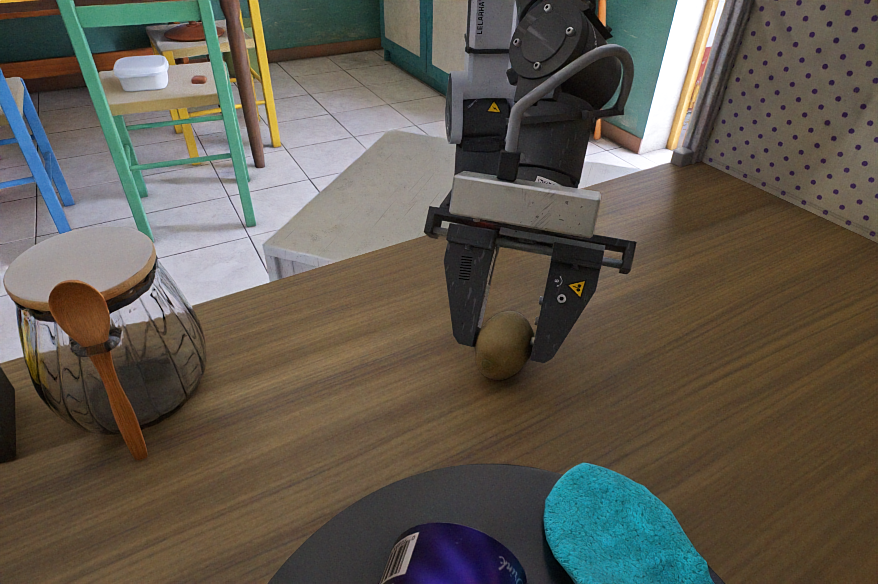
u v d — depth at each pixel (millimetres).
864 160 573
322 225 752
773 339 466
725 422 397
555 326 397
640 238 584
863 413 406
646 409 405
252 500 343
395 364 436
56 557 314
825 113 591
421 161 911
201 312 480
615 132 2582
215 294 1675
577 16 383
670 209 633
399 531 286
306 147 2501
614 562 254
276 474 358
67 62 2826
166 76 1758
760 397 416
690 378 430
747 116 663
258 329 465
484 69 671
